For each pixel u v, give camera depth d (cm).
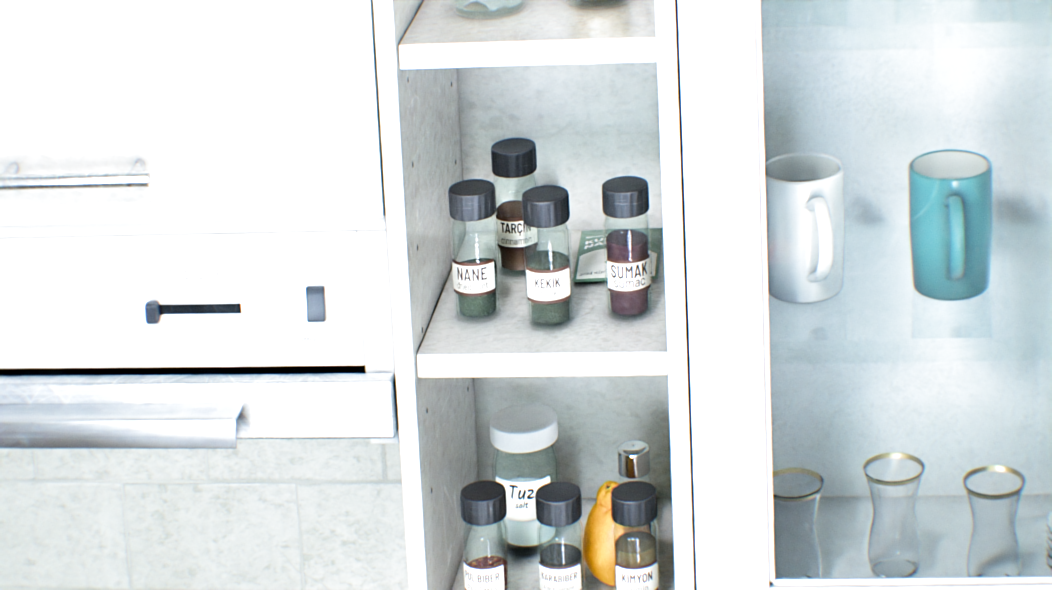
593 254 274.0
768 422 253.1
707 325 251.2
